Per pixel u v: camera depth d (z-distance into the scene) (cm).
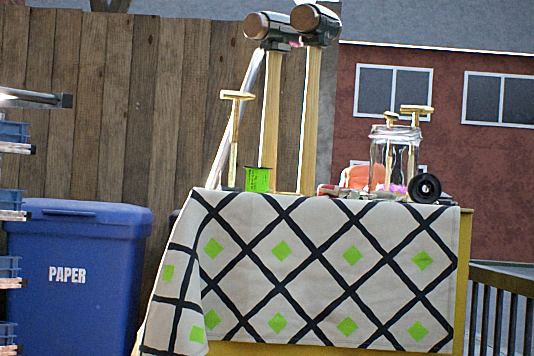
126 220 453.1
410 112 223.7
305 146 215.8
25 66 518.0
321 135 520.2
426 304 203.9
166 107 520.1
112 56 519.9
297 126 521.6
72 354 458.3
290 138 521.7
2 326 367.9
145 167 519.2
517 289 206.8
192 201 202.8
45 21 518.8
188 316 197.2
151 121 519.3
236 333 202.7
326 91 520.4
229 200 203.3
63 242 456.1
